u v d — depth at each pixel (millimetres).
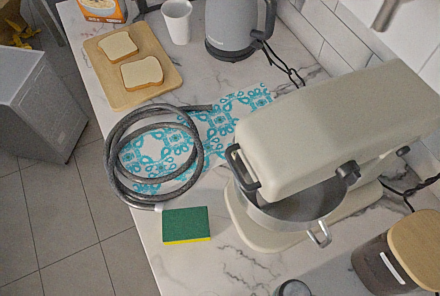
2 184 1741
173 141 783
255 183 423
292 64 905
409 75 461
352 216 685
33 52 1414
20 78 1339
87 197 1696
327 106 419
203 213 661
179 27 883
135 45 912
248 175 657
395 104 429
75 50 945
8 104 1271
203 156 734
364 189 679
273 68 899
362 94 435
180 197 712
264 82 874
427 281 445
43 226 1622
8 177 1761
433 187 698
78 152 1833
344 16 739
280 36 962
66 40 2025
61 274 1507
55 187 1727
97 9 960
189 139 785
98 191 1712
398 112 422
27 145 1631
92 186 1727
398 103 430
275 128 416
